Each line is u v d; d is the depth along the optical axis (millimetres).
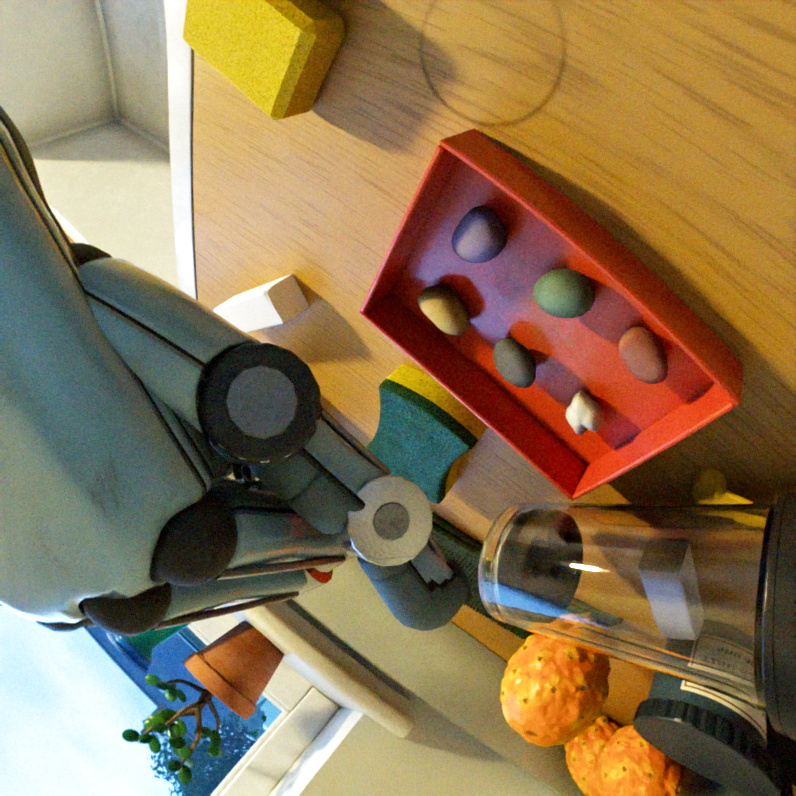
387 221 250
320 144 243
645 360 186
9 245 64
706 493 210
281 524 97
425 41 174
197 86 267
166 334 77
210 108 273
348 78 207
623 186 166
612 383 221
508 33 153
